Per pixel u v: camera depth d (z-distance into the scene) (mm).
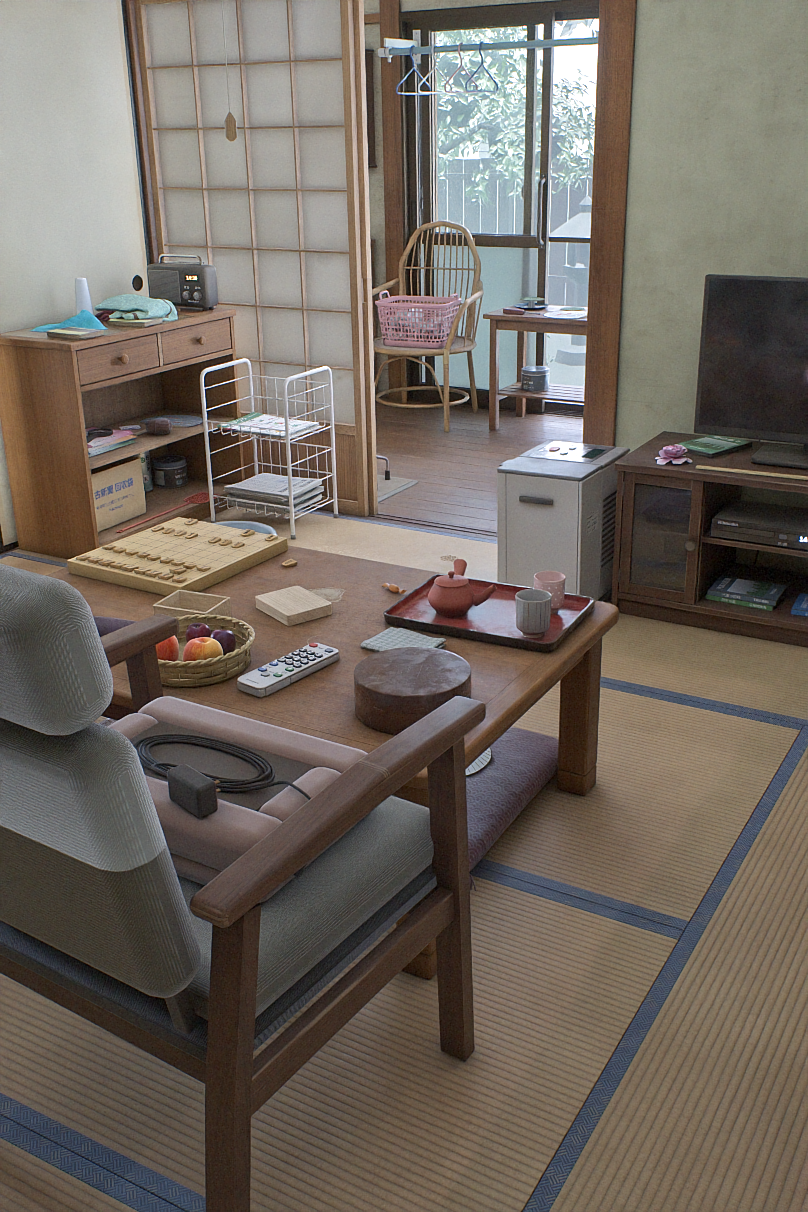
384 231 6509
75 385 4047
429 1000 2126
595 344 4020
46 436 4198
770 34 3469
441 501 4943
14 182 4204
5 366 4185
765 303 3447
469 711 1765
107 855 1321
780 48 3468
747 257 3700
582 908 2365
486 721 2148
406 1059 1994
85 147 4455
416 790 2037
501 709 2191
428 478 5270
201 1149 1828
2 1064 2003
